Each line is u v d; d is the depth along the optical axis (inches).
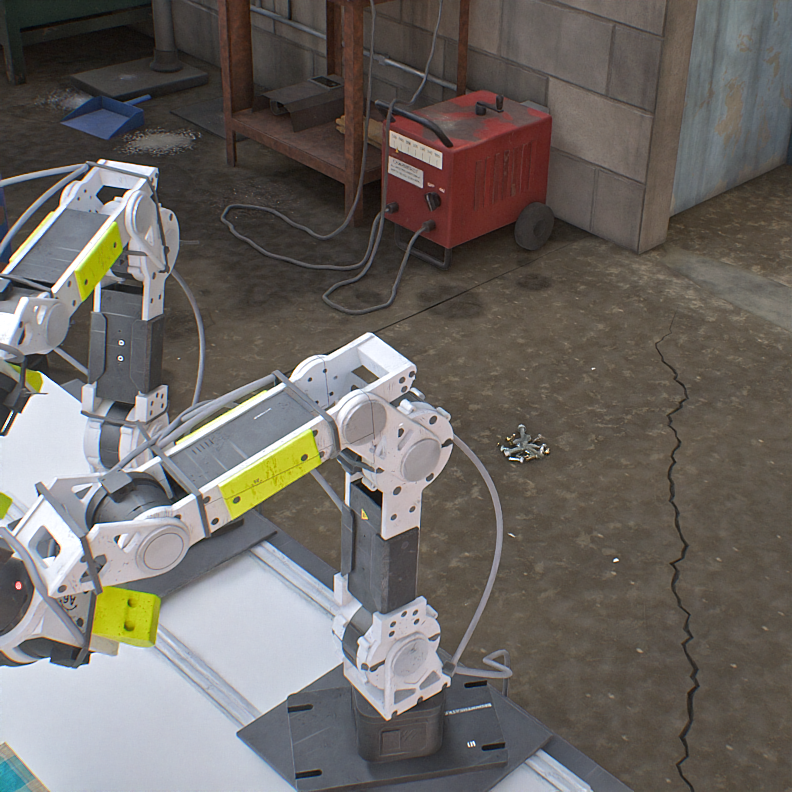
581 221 167.55
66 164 174.49
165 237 55.73
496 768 51.14
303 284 150.49
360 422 41.01
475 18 167.88
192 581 60.71
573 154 164.44
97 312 56.47
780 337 147.38
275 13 195.87
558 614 105.93
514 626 104.39
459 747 51.48
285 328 141.75
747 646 104.22
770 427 131.51
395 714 49.18
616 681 99.97
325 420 40.52
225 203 167.50
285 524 113.35
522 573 109.94
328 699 53.17
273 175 175.95
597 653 102.41
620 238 163.99
